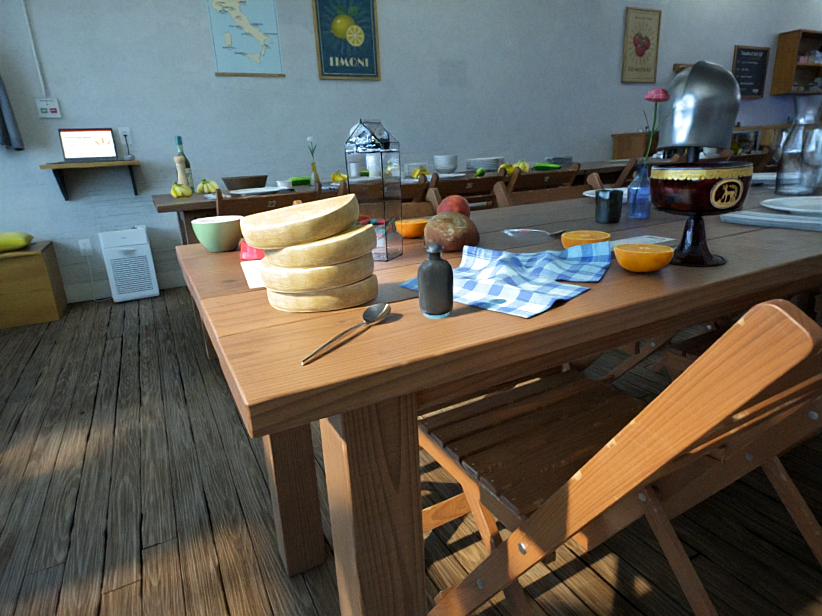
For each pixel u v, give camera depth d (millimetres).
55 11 3168
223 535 1287
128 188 3567
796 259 690
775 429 1005
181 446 1698
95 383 2223
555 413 932
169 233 3756
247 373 414
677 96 1468
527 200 1689
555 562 1153
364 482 558
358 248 553
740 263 684
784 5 6533
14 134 3062
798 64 6550
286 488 1090
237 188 2767
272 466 1065
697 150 1560
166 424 1845
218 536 1285
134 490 1483
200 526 1323
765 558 1138
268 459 1101
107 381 2237
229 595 1110
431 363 434
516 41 4781
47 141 3295
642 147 5327
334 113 4127
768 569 1109
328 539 1256
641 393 1895
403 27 4235
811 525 1014
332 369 413
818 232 861
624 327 546
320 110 4069
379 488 570
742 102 6587
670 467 522
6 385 2251
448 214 865
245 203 2092
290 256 542
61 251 3467
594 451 827
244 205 2097
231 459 1610
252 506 1388
